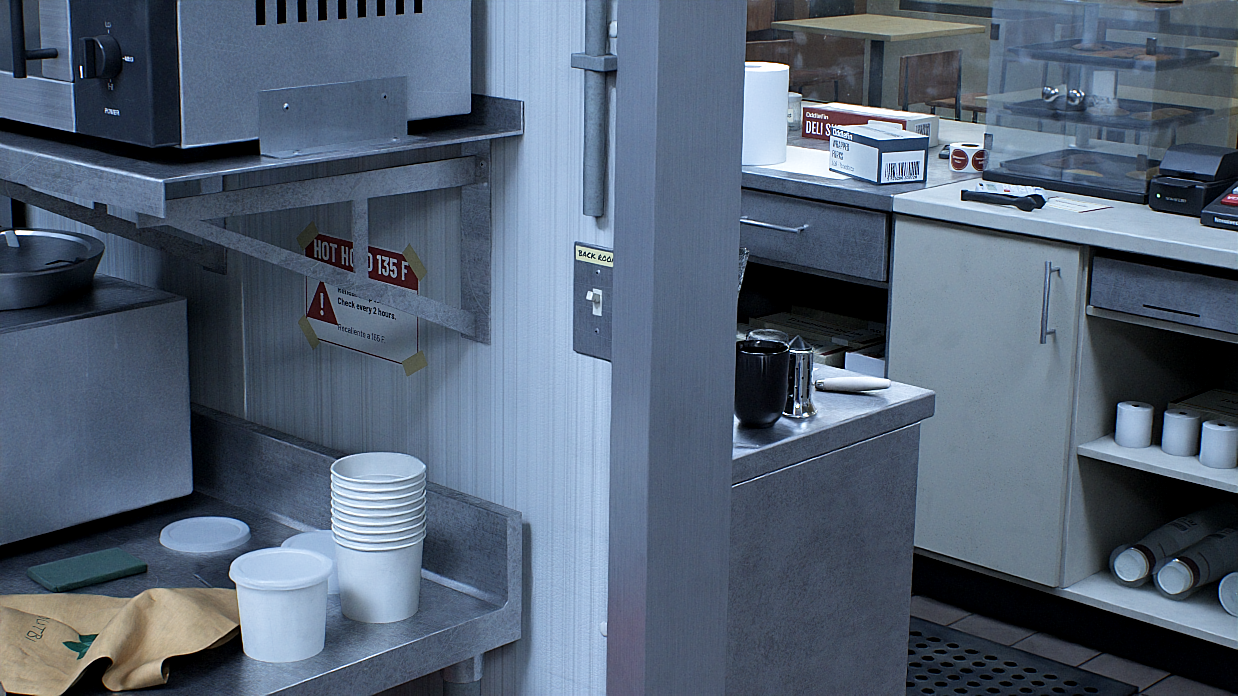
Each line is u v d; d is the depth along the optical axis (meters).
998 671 4.197
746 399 2.673
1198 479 4.046
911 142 4.502
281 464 2.415
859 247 4.479
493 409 2.208
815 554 2.743
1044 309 4.135
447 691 2.207
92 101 1.882
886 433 2.817
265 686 1.976
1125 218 4.164
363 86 1.992
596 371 2.091
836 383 2.866
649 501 2.066
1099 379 4.241
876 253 4.451
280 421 2.472
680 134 1.999
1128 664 4.244
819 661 2.797
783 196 4.599
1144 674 4.195
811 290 5.294
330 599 2.196
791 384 2.741
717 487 2.144
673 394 2.063
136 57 1.823
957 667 4.185
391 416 2.327
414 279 2.257
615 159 2.014
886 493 2.842
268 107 1.913
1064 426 4.201
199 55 1.848
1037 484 4.270
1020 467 4.291
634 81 1.979
